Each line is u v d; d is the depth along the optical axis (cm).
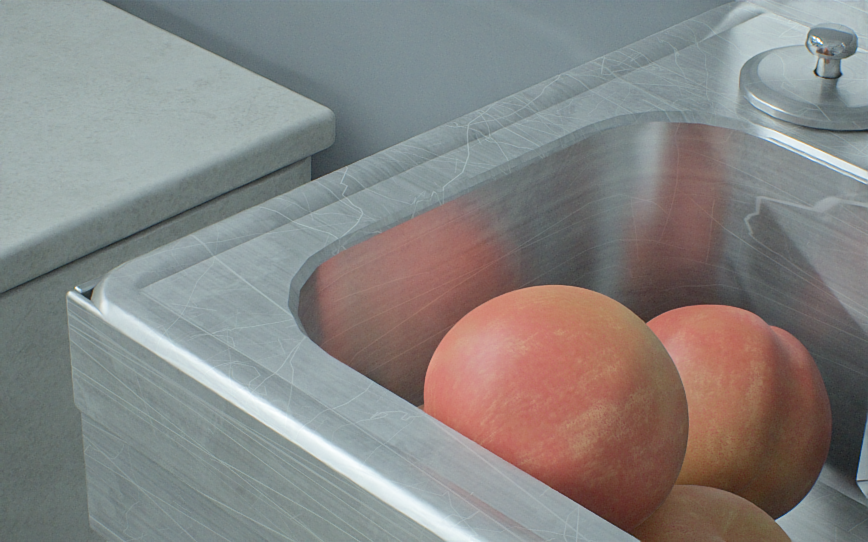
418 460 63.7
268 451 65.9
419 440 64.5
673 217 84.7
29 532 106.9
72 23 119.3
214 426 67.6
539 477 64.6
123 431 71.8
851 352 82.0
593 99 83.8
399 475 62.8
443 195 77.4
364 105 114.9
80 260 102.3
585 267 84.2
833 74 84.0
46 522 107.5
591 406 64.5
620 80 85.2
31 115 109.9
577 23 101.4
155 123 109.4
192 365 67.5
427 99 111.0
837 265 81.3
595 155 82.4
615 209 84.0
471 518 61.2
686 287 85.9
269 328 69.5
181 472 70.1
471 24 106.6
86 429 74.0
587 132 81.9
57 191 103.3
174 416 69.1
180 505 71.3
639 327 66.9
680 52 87.5
